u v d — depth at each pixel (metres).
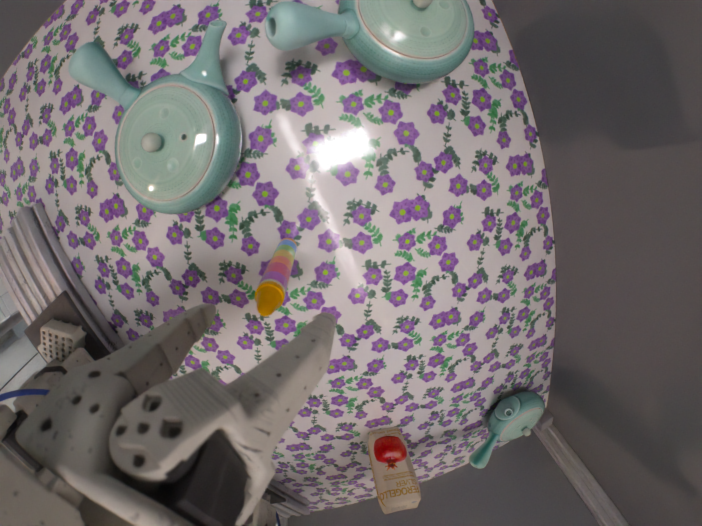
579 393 0.265
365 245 0.214
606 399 0.209
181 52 0.137
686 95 0.060
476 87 0.180
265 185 0.186
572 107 0.148
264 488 0.061
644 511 0.122
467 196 0.213
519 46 0.161
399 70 0.139
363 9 0.116
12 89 0.090
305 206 0.196
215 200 0.183
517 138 0.200
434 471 0.383
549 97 0.165
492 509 0.297
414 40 0.125
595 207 0.171
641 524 0.119
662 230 0.112
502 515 0.280
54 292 0.153
